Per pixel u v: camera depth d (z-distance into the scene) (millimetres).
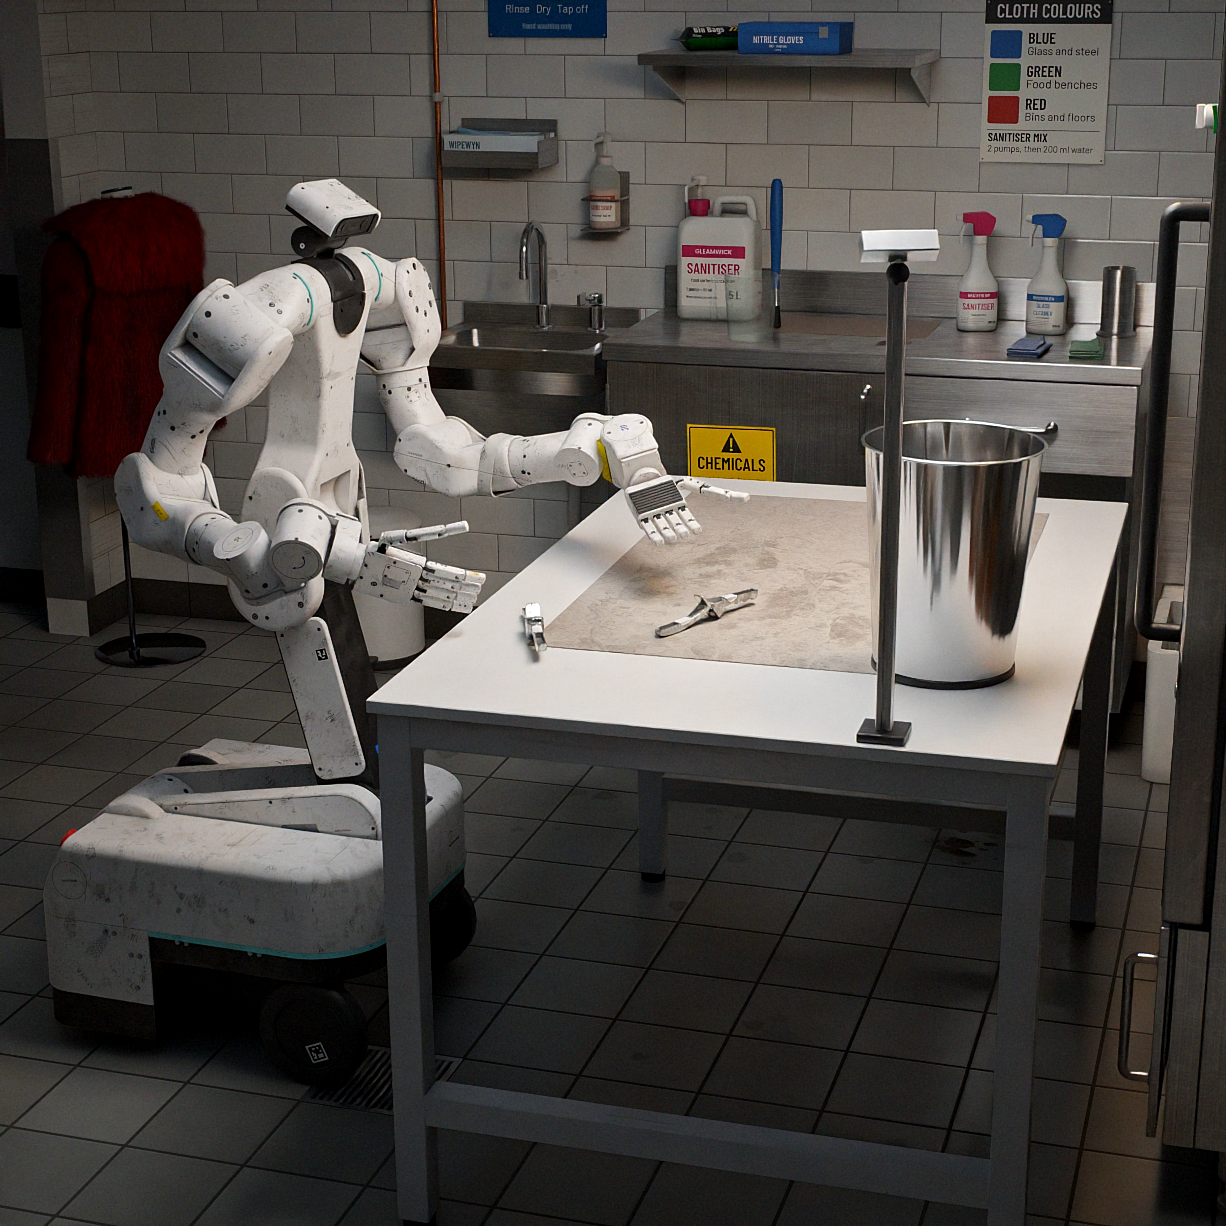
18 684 5410
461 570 3064
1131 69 4825
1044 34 4849
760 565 3447
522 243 5136
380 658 5478
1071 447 4578
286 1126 3370
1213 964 2976
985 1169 2823
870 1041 3617
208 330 3131
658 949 3955
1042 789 2633
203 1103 3439
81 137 5550
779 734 2714
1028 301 4849
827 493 3904
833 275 5128
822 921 4063
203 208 5585
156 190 5609
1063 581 3354
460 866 3723
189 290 5477
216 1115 3404
